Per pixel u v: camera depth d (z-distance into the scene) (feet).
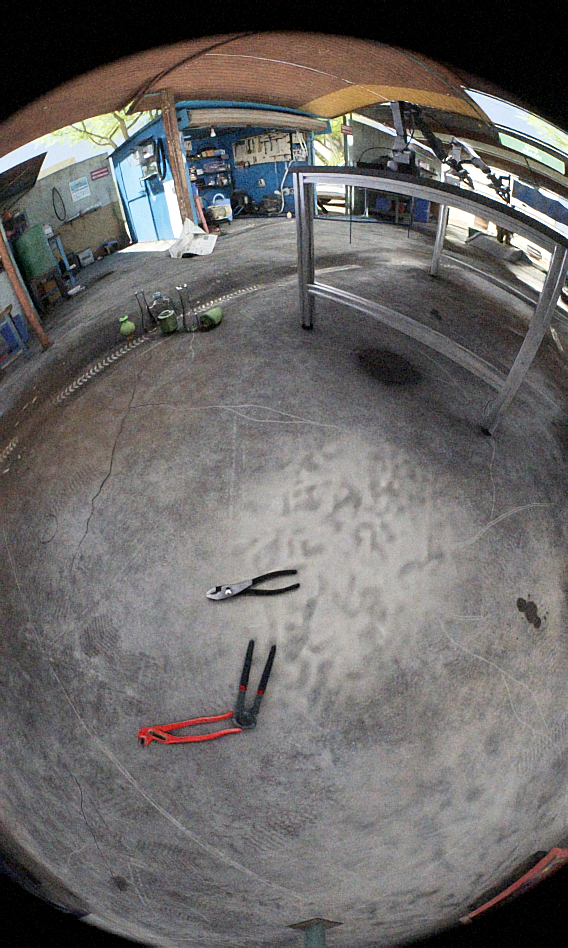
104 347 4.110
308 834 1.113
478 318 4.146
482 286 5.300
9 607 2.064
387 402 2.974
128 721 1.640
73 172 4.728
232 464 2.693
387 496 2.450
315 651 1.911
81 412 3.297
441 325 3.881
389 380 3.149
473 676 1.655
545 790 0.739
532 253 14.536
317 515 2.407
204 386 3.250
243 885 0.722
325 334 3.658
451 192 1.078
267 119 3.807
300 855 0.975
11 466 3.001
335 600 2.079
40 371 4.177
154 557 2.310
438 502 2.389
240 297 4.453
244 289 4.646
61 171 4.142
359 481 2.534
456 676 1.683
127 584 2.204
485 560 2.097
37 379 4.054
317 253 5.860
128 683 1.803
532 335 1.574
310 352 3.450
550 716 1.245
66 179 4.851
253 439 2.815
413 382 3.131
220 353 3.561
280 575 2.196
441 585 2.050
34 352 4.790
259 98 2.822
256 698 1.726
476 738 1.372
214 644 1.967
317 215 10.078
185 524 2.438
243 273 5.169
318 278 4.800
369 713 1.645
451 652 1.785
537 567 1.986
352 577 2.151
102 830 0.945
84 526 2.481
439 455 2.622
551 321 4.785
